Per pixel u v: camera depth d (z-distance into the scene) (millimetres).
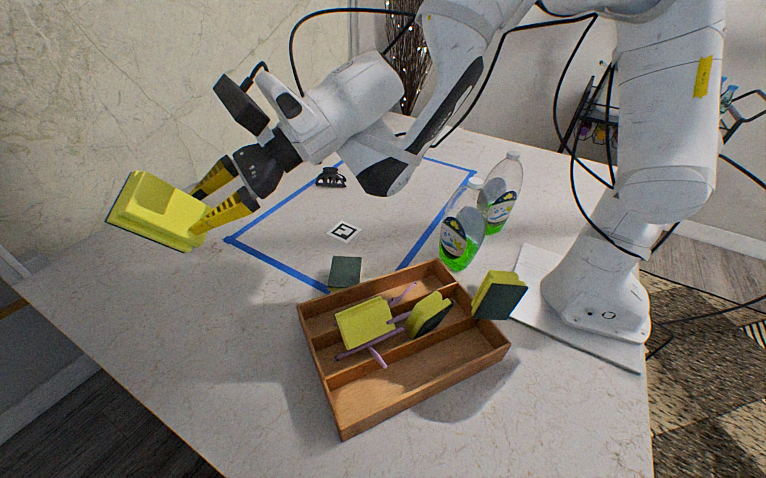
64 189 759
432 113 461
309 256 813
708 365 1439
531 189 1098
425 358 608
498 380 590
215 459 482
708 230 2064
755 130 1712
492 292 567
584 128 1791
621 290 623
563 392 578
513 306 597
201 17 884
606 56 1851
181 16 841
